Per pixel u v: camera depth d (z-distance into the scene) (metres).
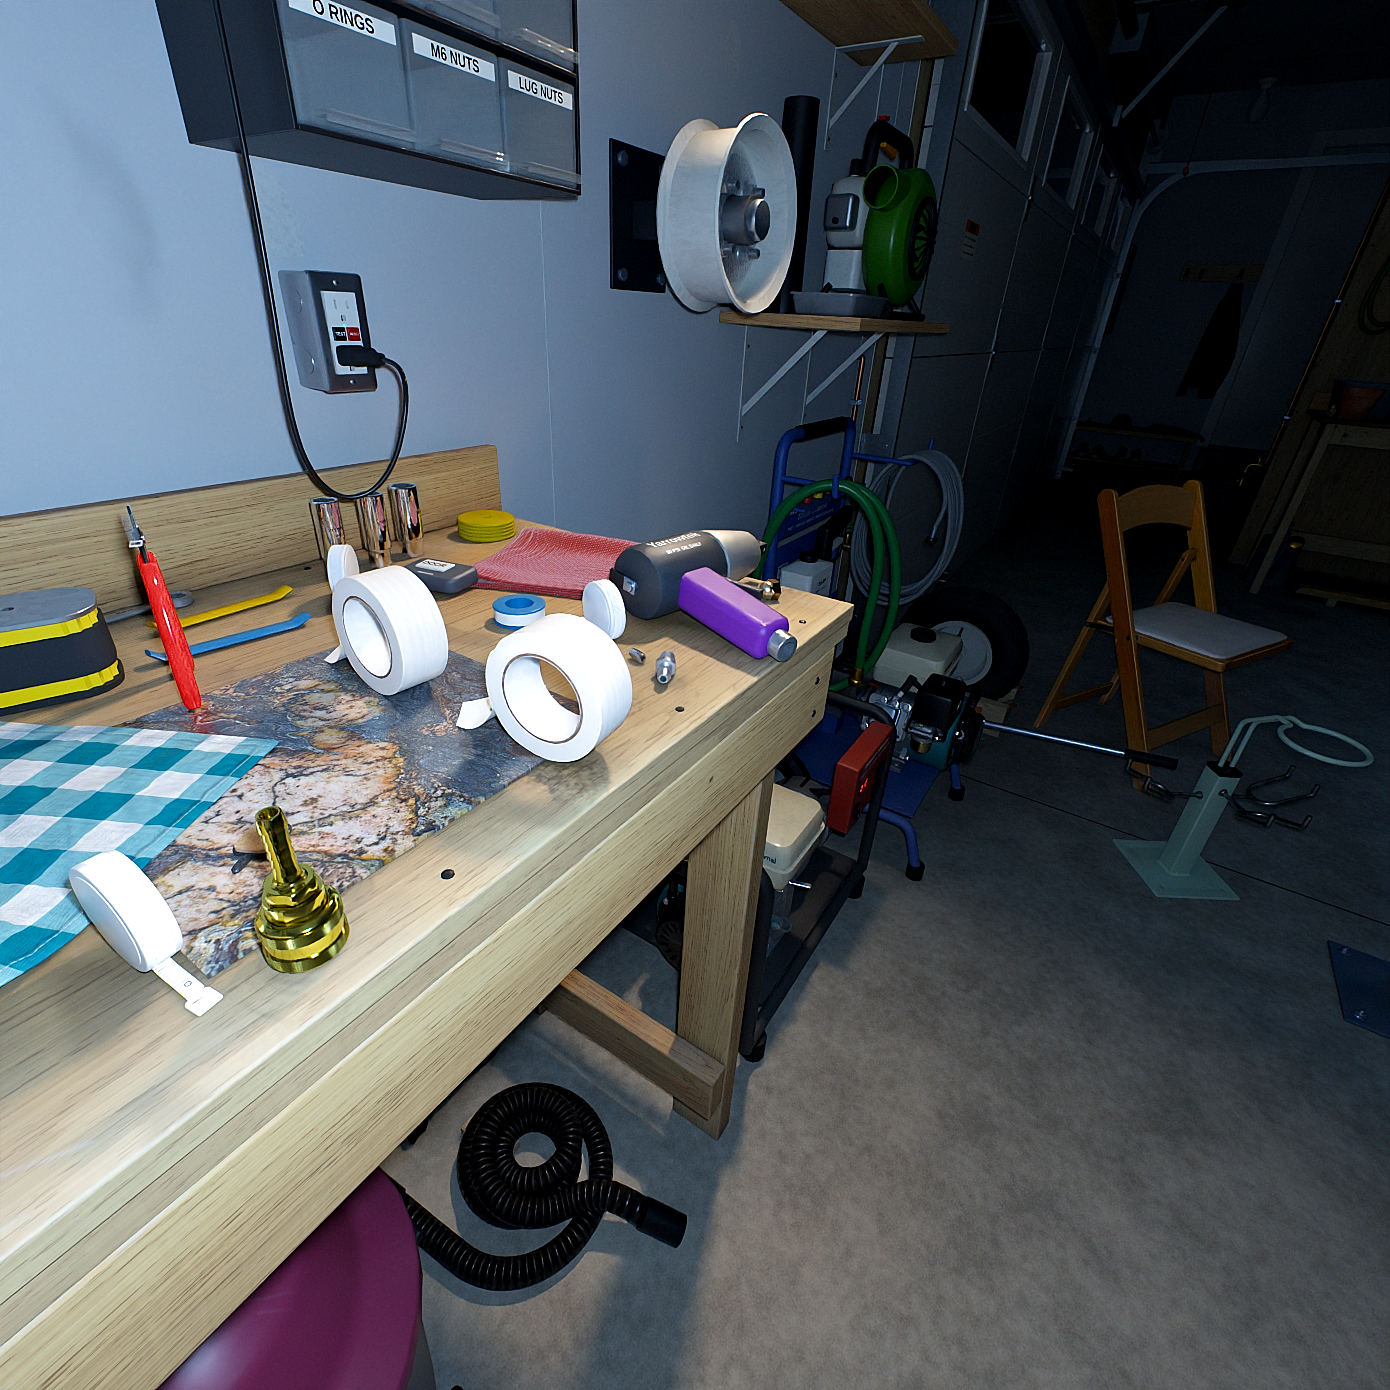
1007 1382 0.863
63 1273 0.223
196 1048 0.263
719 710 0.510
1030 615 3.189
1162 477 6.111
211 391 0.651
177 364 0.623
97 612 0.495
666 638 0.613
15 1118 0.238
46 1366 0.228
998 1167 1.084
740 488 1.559
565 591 0.686
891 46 1.302
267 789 0.397
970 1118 1.149
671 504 1.348
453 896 0.336
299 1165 0.296
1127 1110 1.173
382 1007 0.309
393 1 0.539
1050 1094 1.192
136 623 0.589
